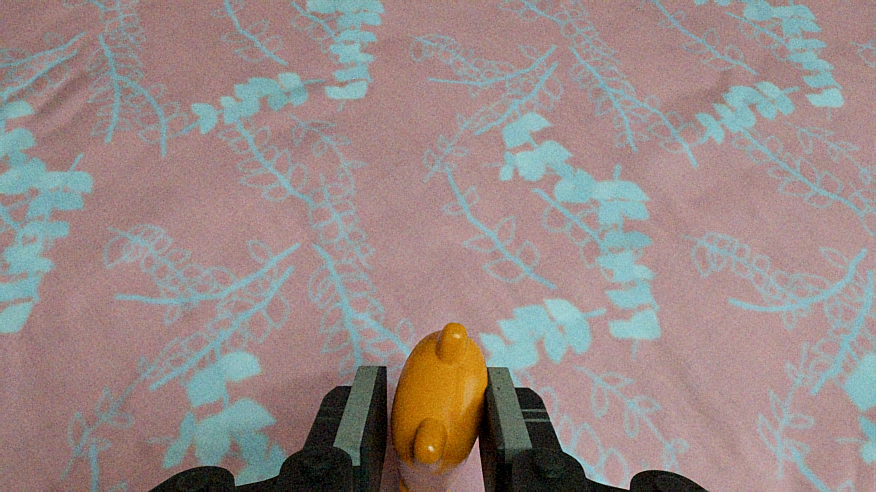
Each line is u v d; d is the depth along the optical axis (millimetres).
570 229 250
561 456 94
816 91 296
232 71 292
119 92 282
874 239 252
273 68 294
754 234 251
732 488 199
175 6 315
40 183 254
